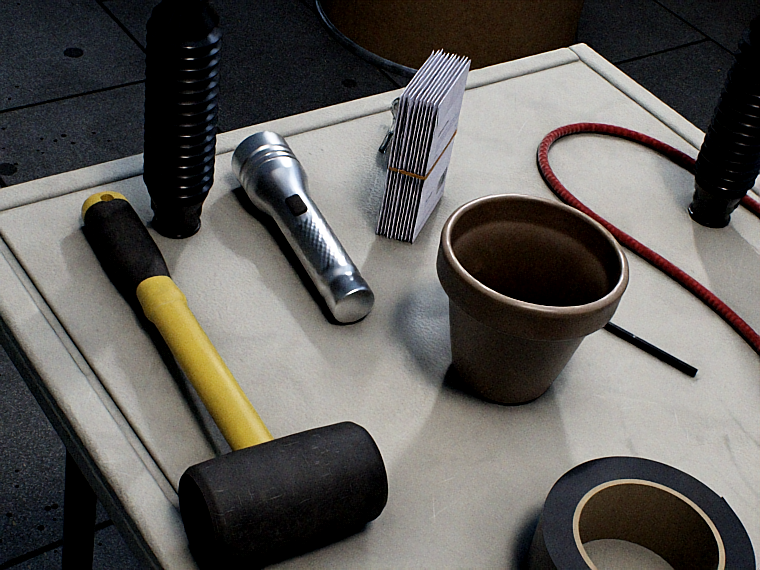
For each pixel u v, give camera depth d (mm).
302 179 877
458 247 774
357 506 664
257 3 2629
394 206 886
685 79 2669
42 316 786
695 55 2758
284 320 817
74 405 734
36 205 866
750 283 925
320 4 2629
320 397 769
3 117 2186
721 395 828
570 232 792
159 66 772
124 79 2335
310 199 866
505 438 768
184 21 756
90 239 848
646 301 890
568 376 818
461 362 779
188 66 772
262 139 889
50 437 1664
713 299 892
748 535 739
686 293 904
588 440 777
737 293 914
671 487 692
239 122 2288
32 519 1560
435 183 899
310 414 757
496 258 803
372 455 669
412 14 2422
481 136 1019
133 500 689
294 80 2425
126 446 717
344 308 807
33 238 839
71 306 796
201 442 727
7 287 800
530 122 1046
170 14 757
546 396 801
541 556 654
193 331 753
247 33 2530
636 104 1104
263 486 638
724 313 885
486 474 743
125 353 772
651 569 708
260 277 845
